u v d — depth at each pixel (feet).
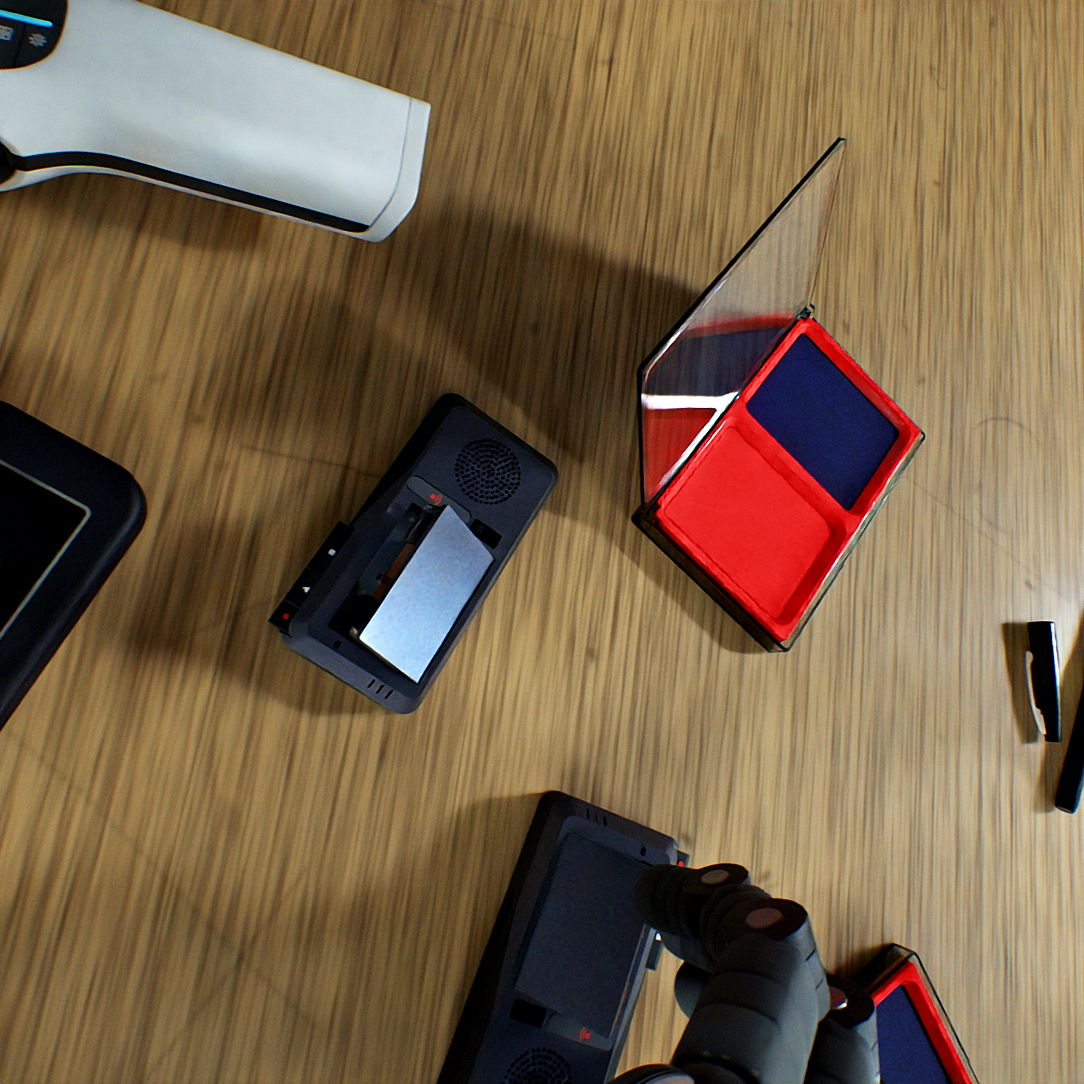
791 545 1.116
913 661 1.190
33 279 0.882
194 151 0.803
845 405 1.195
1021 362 1.385
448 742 0.940
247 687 0.879
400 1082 0.858
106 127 0.779
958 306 1.359
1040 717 1.233
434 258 1.049
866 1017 0.587
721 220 1.221
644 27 1.240
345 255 1.008
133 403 0.893
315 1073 0.833
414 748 0.926
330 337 0.982
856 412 1.199
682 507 1.069
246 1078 0.812
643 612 1.056
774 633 1.071
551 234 1.115
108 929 0.796
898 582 1.207
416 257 1.040
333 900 0.869
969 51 1.492
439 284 1.044
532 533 1.024
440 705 0.945
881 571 1.200
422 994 0.881
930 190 1.388
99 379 0.885
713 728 1.059
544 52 1.168
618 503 1.073
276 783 0.871
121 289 0.911
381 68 1.074
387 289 1.019
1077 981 1.183
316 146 0.818
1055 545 1.332
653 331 1.142
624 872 0.851
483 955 0.907
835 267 1.281
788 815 1.073
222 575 0.891
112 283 0.909
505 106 1.128
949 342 1.336
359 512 0.902
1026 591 1.291
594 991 0.812
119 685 0.838
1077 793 1.208
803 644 1.131
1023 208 1.462
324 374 0.971
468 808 0.934
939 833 1.149
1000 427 1.339
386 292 1.017
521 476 0.949
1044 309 1.430
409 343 1.015
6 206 0.886
